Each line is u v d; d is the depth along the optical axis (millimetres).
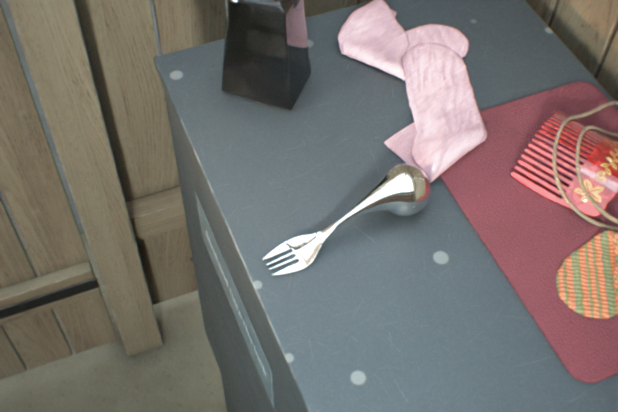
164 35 1215
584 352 657
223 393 1686
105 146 1225
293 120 814
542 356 658
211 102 827
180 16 1201
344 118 818
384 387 638
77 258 1438
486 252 721
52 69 1075
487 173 774
